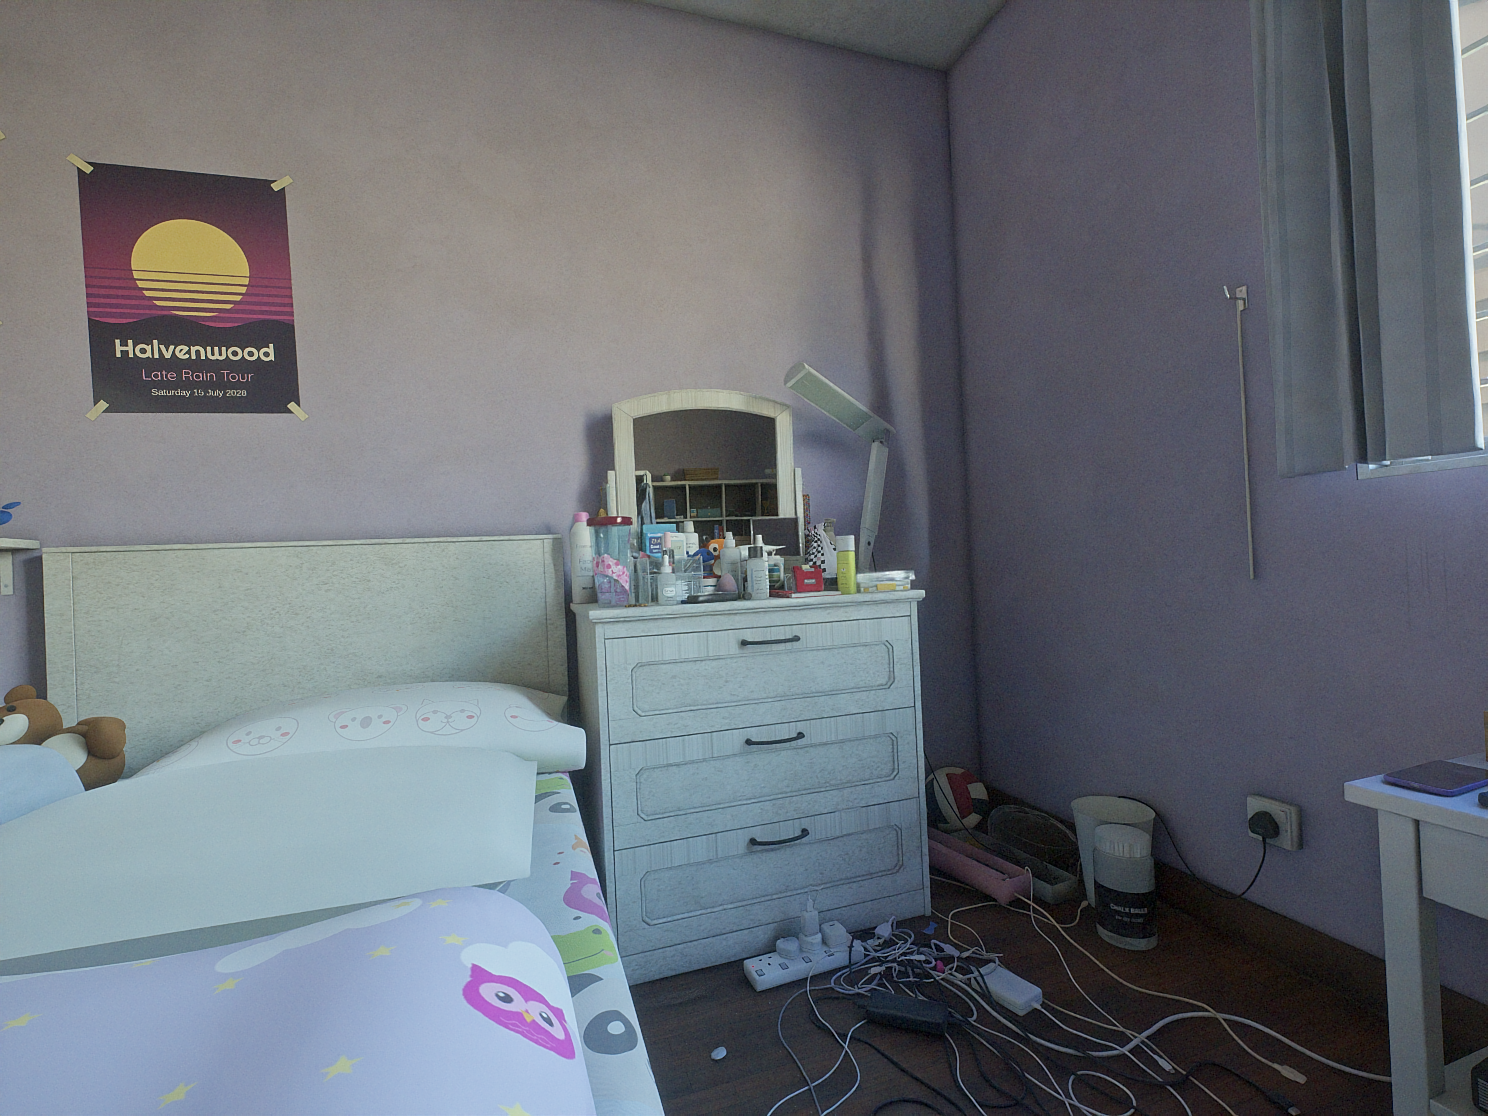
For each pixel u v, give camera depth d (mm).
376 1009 407
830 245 2216
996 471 2217
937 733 2305
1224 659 1527
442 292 1834
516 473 1885
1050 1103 1090
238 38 1695
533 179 1917
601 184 1979
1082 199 1848
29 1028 434
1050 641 2023
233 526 1668
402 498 1791
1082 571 1899
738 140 2120
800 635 1586
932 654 2306
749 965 1449
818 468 2184
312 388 1730
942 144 2365
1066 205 1901
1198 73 1531
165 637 1570
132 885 682
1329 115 1177
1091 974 1417
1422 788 892
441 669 1757
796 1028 1293
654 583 1680
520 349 1896
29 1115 362
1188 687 1612
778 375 2146
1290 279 1248
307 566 1665
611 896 1431
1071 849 1822
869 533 1973
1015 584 2154
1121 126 1724
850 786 1622
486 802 864
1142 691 1731
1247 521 1468
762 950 1537
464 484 1841
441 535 1819
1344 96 1197
